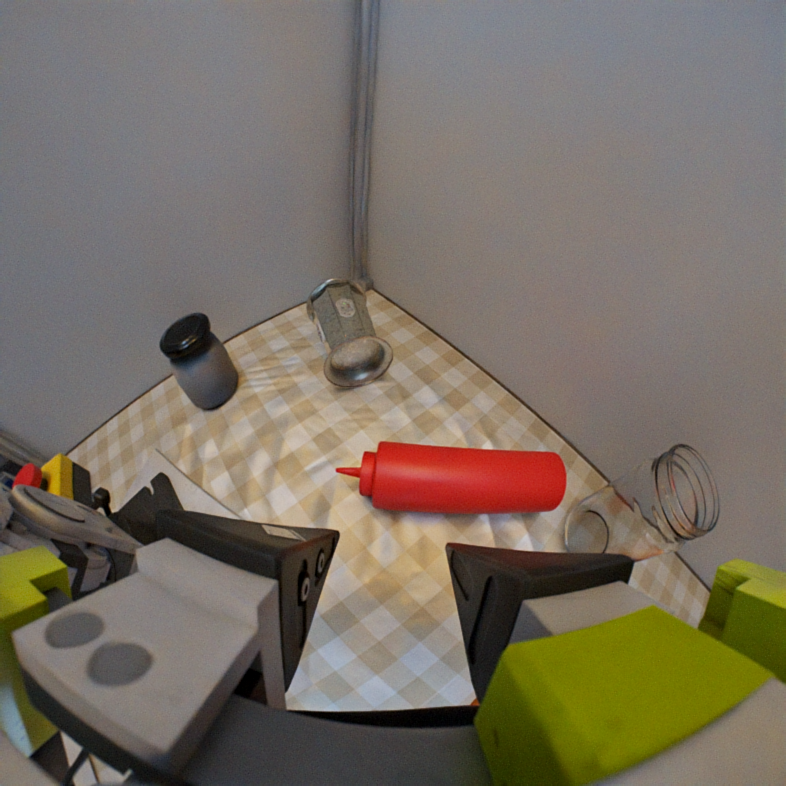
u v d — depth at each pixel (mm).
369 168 283
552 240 188
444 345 359
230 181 200
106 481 192
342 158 264
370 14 111
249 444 253
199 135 139
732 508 126
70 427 190
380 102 201
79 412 196
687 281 114
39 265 94
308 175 256
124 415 248
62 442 184
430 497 195
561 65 82
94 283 151
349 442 266
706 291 105
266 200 247
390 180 274
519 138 147
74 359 167
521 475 199
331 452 258
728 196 63
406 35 121
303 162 239
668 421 172
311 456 253
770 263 60
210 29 69
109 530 97
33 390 132
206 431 254
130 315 206
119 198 125
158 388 279
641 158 93
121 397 244
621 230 137
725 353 108
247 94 136
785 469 79
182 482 202
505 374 316
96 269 145
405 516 227
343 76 171
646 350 168
